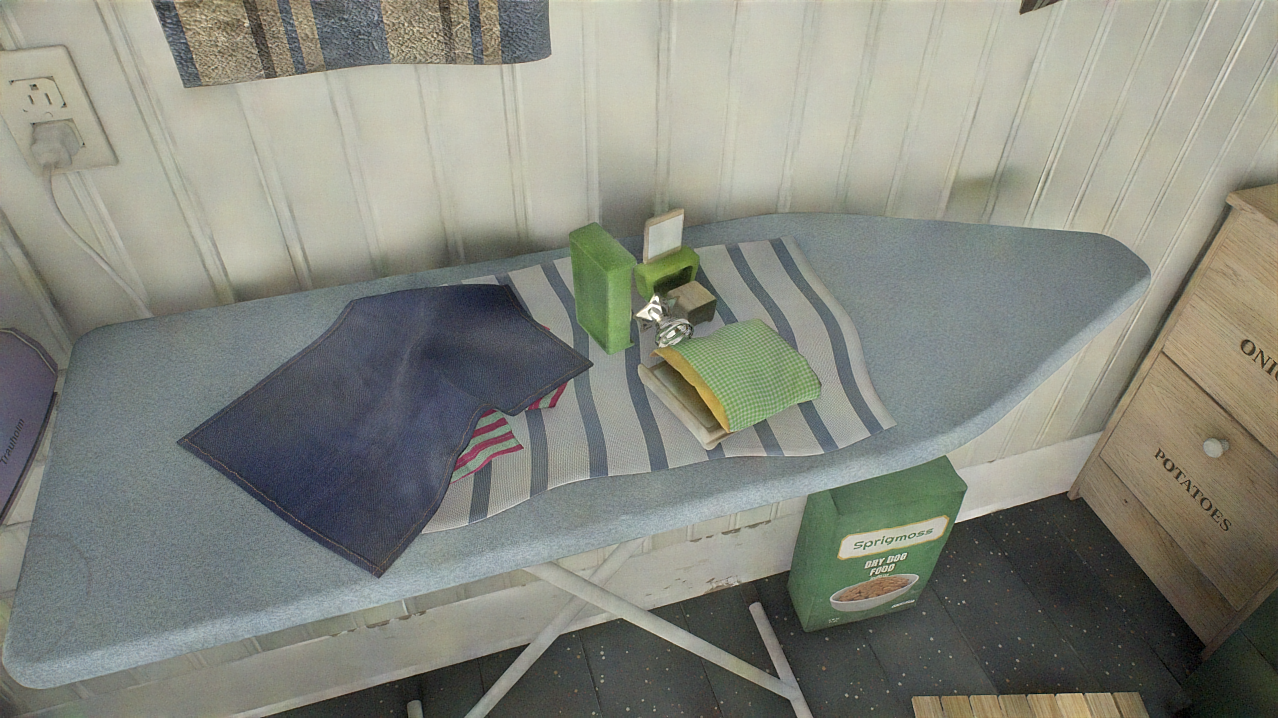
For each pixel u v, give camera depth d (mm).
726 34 890
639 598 1580
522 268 919
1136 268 953
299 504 686
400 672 1484
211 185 824
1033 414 1614
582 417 765
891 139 1055
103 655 594
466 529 676
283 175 840
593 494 705
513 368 785
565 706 1464
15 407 720
